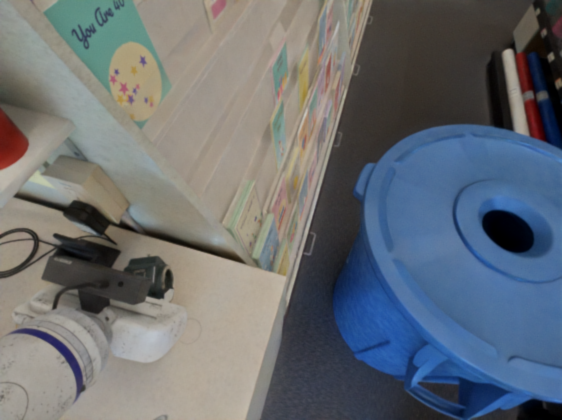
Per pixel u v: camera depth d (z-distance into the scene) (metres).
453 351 0.562
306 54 0.974
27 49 0.291
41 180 0.584
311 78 1.147
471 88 2.301
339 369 1.295
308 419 1.202
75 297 0.407
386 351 0.907
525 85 1.995
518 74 2.099
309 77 1.108
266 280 0.562
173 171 0.434
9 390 0.246
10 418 0.238
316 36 1.081
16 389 0.249
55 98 0.345
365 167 0.806
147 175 0.439
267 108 0.819
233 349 0.500
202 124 0.572
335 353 1.328
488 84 2.328
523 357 0.557
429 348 0.622
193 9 0.529
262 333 0.514
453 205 0.730
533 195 0.731
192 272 0.569
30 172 0.339
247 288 0.554
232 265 0.577
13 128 0.326
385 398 1.242
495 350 0.557
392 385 1.267
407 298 0.612
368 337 1.016
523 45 2.322
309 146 1.165
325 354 1.325
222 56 0.593
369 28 2.732
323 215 1.697
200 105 0.551
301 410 1.217
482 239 0.668
